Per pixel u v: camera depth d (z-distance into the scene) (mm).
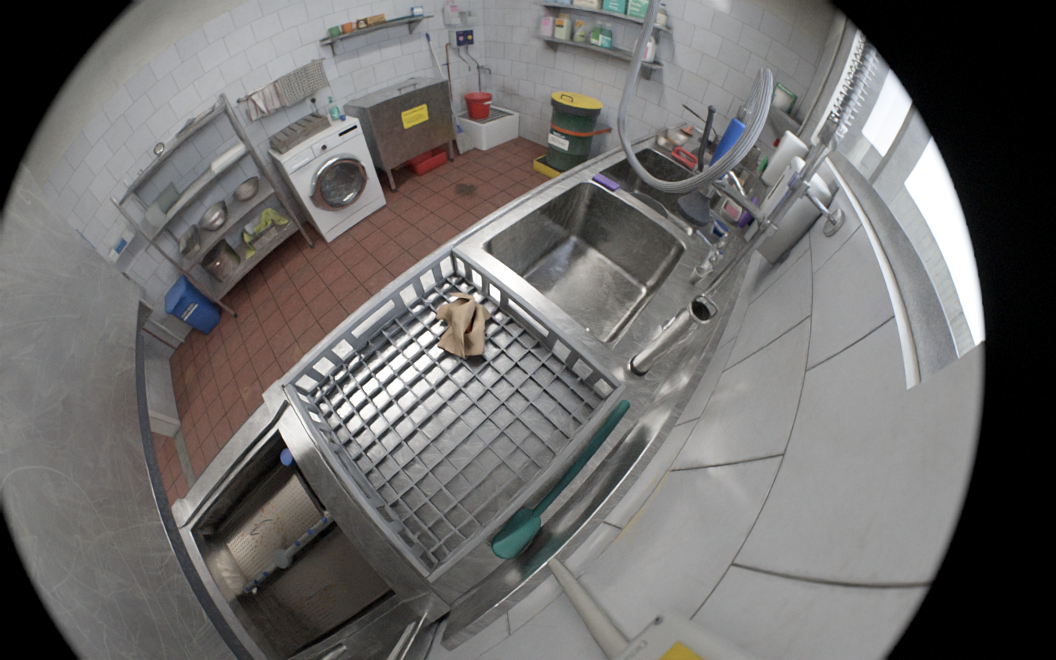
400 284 610
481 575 472
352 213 1994
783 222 296
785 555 79
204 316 1662
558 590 291
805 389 154
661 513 260
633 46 1050
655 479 342
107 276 153
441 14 1263
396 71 1604
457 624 345
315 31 875
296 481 674
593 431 574
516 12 1266
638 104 1469
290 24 700
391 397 604
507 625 287
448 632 333
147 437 160
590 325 1003
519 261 998
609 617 175
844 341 117
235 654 84
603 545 309
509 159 2400
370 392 610
